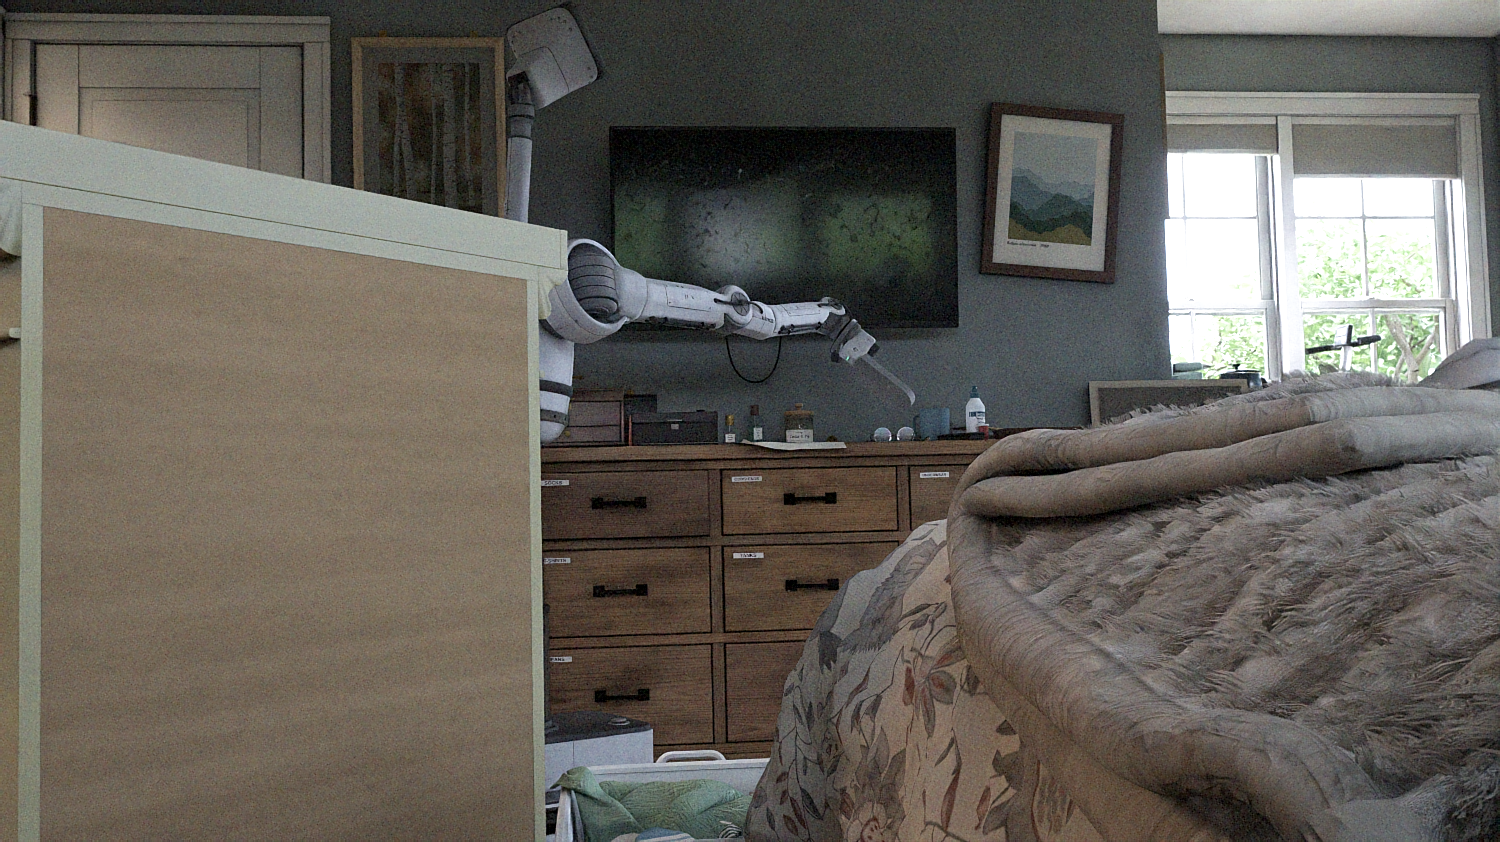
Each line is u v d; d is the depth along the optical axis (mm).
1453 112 5926
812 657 1354
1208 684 493
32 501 1161
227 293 1318
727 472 3507
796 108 4085
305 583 1370
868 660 1137
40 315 1174
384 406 1459
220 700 1290
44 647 1163
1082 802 579
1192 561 604
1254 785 382
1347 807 308
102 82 3892
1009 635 707
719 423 4008
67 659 1178
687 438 3521
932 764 858
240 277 1330
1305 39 5892
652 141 3833
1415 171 5921
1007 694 707
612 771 2312
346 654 1404
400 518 1468
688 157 3843
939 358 4084
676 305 3030
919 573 1174
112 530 1215
